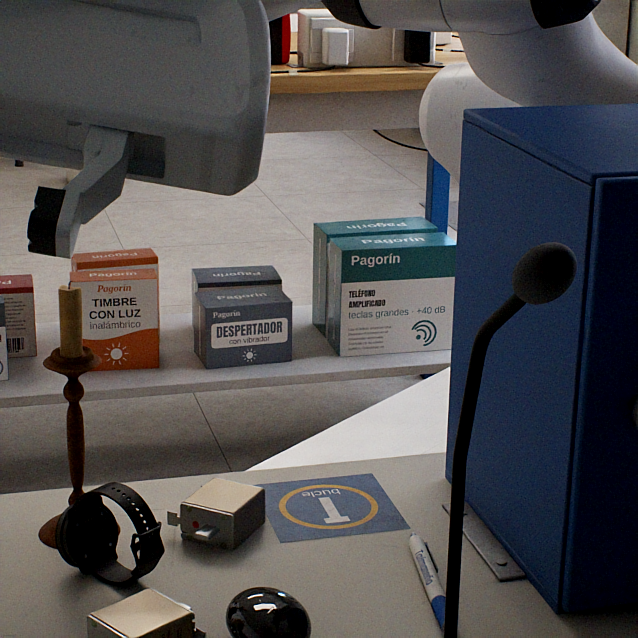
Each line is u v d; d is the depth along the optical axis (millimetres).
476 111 1034
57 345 2968
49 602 945
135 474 2893
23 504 1083
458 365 1092
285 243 4567
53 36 507
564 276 642
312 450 1420
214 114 495
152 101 495
